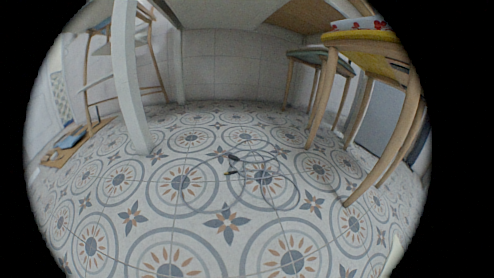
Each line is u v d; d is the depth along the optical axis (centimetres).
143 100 90.1
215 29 62.8
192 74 84.8
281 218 21.7
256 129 55.0
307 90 99.8
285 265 13.4
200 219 21.6
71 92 51.4
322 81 41.5
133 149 39.4
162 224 19.5
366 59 13.6
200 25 50.2
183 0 20.6
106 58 52.7
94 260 7.0
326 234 16.5
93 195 19.8
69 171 22.8
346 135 46.8
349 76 38.6
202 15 36.7
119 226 16.2
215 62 81.0
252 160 37.1
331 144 48.2
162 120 62.7
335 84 93.2
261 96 103.0
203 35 65.1
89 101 70.6
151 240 16.1
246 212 23.3
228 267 14.0
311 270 11.2
